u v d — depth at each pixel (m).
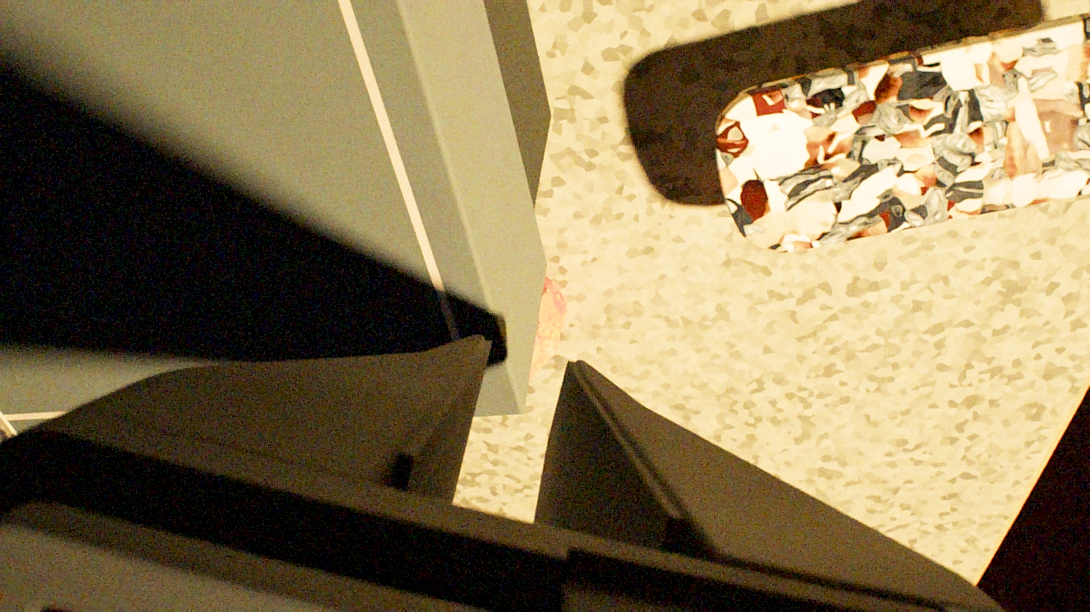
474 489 0.295
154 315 0.141
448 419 0.083
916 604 0.057
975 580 0.304
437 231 0.126
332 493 0.050
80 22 0.111
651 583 0.052
